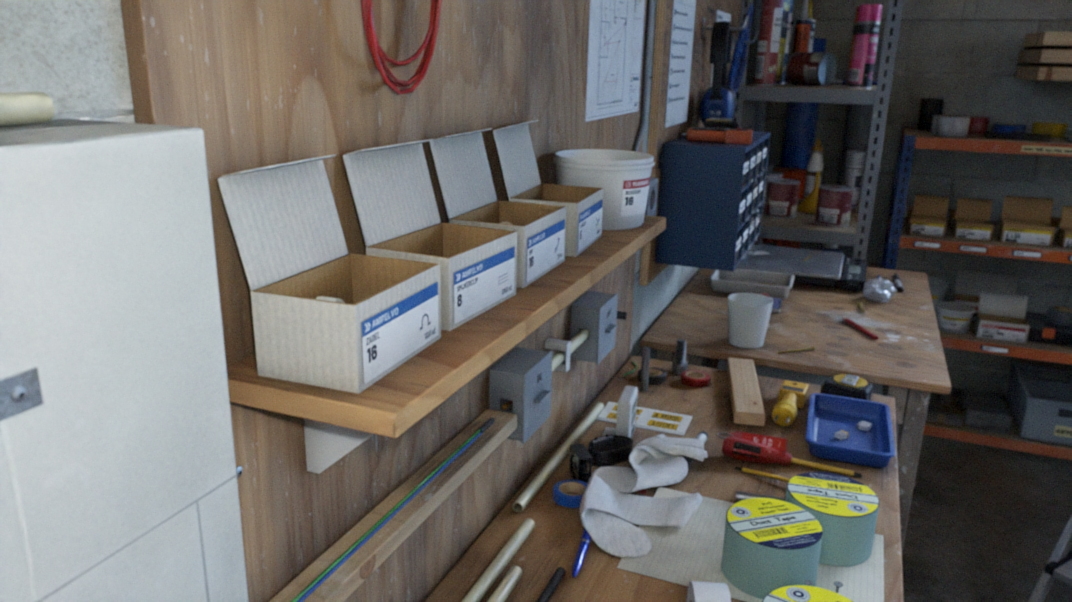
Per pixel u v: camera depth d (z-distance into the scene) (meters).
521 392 0.996
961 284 3.322
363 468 0.761
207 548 0.460
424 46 0.711
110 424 0.387
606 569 0.971
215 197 0.542
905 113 3.300
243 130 0.558
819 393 1.422
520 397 0.998
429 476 0.834
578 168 1.025
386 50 0.706
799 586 0.836
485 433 0.947
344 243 0.641
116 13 0.474
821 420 1.379
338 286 0.632
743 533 0.925
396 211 0.710
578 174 1.028
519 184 0.945
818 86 2.557
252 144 0.568
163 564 0.430
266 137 0.580
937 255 3.393
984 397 3.270
